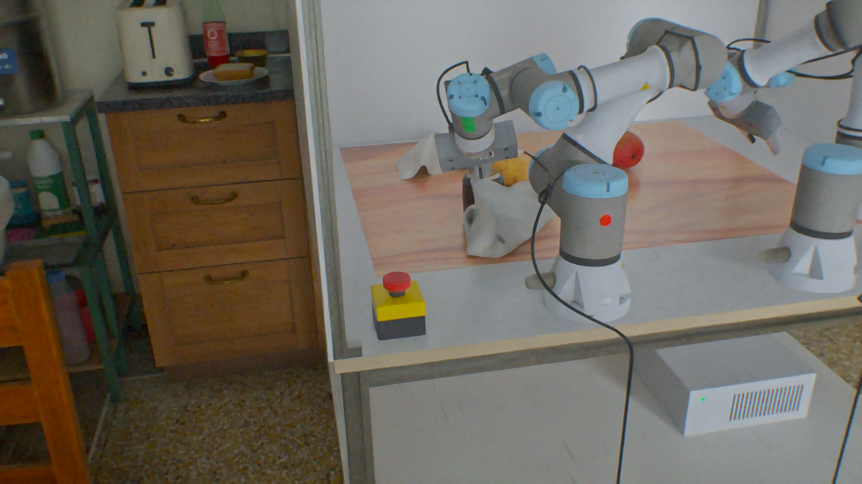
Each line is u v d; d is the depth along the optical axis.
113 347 2.159
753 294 1.148
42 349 0.928
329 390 2.118
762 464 1.525
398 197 1.542
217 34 2.064
